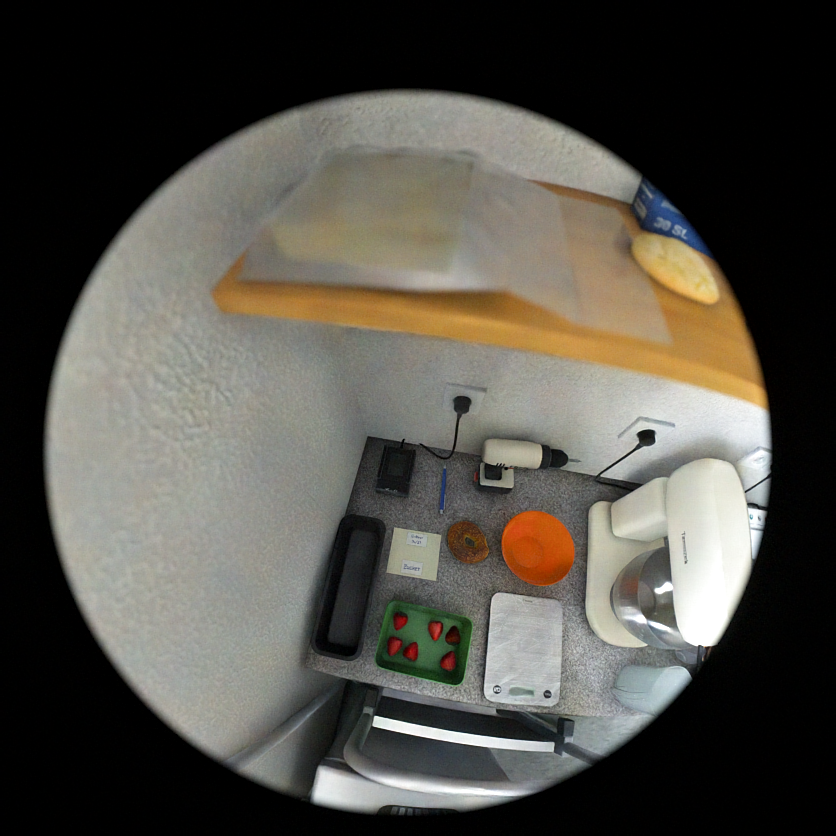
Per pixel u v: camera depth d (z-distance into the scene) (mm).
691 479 509
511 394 631
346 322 217
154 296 190
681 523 506
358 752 348
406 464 832
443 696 631
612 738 1196
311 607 665
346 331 566
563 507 817
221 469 302
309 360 456
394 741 809
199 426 261
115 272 154
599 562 718
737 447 605
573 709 609
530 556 757
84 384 153
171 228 185
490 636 668
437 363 594
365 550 768
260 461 373
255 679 433
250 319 303
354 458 818
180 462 245
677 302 211
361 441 862
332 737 1183
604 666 646
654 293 214
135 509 206
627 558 721
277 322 353
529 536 779
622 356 193
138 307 179
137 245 163
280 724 558
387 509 817
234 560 347
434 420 773
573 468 849
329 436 600
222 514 314
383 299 204
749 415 511
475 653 669
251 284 214
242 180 237
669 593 643
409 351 581
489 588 731
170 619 251
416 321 205
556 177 293
